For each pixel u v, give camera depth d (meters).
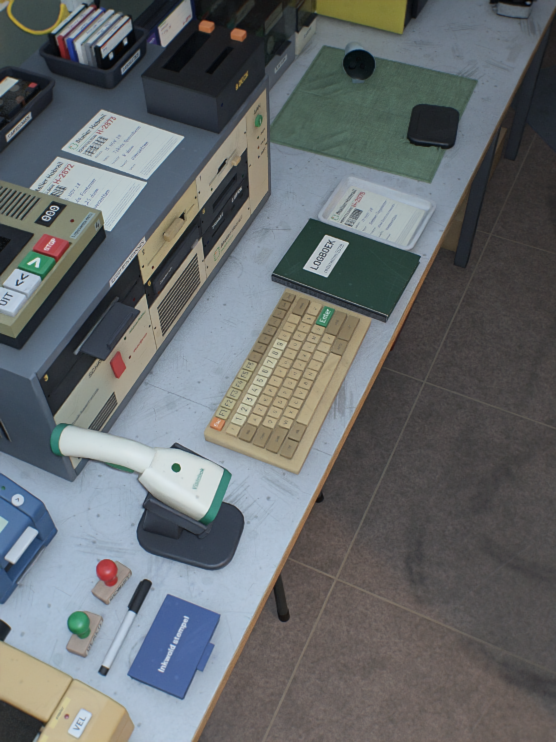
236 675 1.796
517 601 1.884
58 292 1.068
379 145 1.651
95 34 1.314
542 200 2.644
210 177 1.288
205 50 1.287
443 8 1.934
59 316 1.067
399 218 1.524
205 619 1.083
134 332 1.228
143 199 1.192
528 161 2.754
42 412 1.068
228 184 1.383
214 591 1.121
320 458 1.239
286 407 1.271
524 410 2.183
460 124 1.688
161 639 1.068
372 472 2.081
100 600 1.108
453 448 2.119
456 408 2.189
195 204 1.272
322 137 1.667
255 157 1.429
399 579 1.917
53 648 1.079
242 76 1.279
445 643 1.830
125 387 1.264
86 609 1.109
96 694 0.945
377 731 1.726
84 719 0.926
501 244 2.534
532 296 2.411
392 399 2.208
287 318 1.369
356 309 1.395
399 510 2.019
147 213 1.175
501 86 1.759
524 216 2.603
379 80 1.774
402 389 2.227
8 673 0.954
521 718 1.738
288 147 1.652
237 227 1.462
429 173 1.601
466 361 2.278
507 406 2.191
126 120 1.295
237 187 1.403
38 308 1.037
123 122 1.292
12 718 0.960
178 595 1.118
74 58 1.329
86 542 1.165
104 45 1.304
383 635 1.842
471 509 2.018
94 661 1.069
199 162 1.237
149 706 1.036
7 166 1.237
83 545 1.162
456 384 2.234
